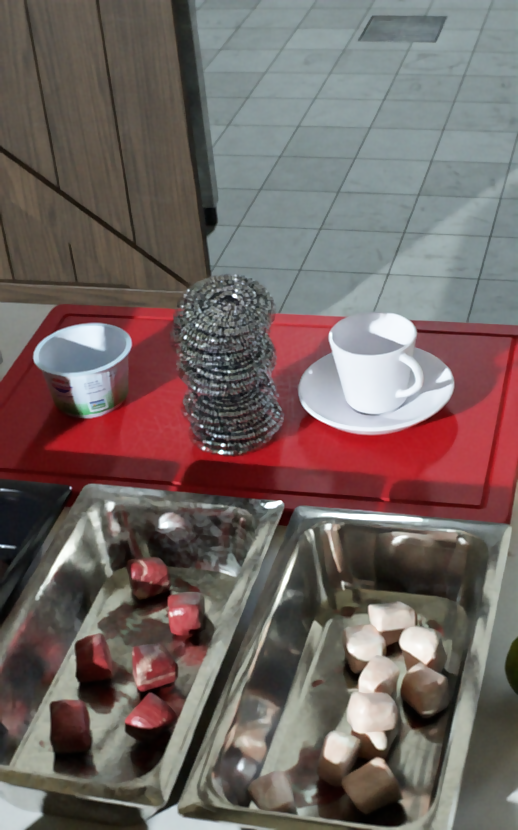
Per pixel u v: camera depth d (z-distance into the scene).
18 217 2.643
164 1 2.309
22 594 1.078
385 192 3.418
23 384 1.414
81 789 0.910
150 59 2.379
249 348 1.228
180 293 2.626
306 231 3.282
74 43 2.398
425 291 3.002
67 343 1.383
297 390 1.359
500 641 1.079
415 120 3.770
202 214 2.554
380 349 1.323
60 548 1.120
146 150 2.486
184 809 0.889
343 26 4.457
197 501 1.155
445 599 1.120
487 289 2.986
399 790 0.946
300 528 1.114
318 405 1.310
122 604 1.154
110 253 2.616
